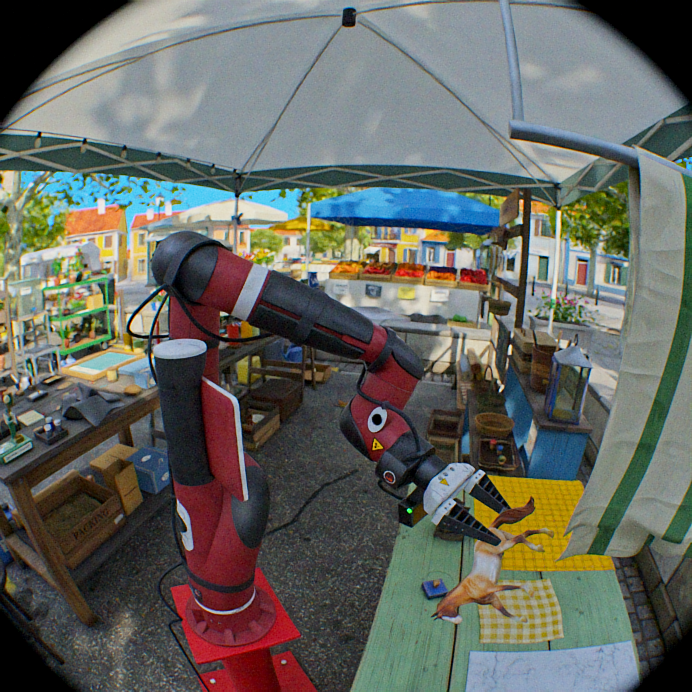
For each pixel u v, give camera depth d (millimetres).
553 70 1099
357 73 1943
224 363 2003
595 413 2548
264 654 732
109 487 1435
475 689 487
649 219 271
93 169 1706
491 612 682
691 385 310
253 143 2802
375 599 1439
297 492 2199
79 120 1337
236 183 3418
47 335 4081
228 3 796
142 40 959
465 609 701
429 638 629
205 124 2107
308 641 1200
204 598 610
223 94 1814
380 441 649
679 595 930
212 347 724
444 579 798
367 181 3134
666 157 994
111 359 1795
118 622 1085
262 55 1588
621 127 1237
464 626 653
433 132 2444
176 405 514
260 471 677
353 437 674
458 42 1287
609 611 604
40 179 5265
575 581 729
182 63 1344
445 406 3539
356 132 2568
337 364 4689
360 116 2360
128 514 1466
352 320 604
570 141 280
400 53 1745
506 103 1710
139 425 2826
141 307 525
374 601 1427
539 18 781
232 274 533
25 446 868
